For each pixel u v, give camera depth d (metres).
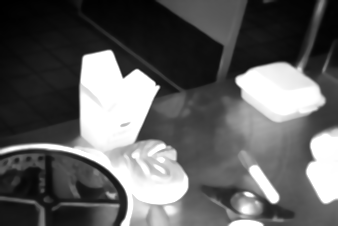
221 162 1.433
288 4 4.568
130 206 0.973
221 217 1.292
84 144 1.393
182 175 1.301
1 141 1.351
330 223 1.340
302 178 1.442
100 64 1.397
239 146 1.493
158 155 1.332
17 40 3.506
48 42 3.550
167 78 3.429
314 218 1.343
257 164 1.452
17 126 2.921
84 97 1.365
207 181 1.372
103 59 1.401
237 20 3.061
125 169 1.292
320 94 1.653
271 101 1.575
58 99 3.144
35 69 3.315
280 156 1.492
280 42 4.076
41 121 2.982
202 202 1.316
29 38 3.546
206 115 1.569
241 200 1.307
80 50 3.546
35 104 3.077
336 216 1.361
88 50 3.562
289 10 4.489
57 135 1.400
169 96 1.605
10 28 3.592
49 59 3.415
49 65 3.369
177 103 1.586
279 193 1.385
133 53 3.576
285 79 1.616
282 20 4.339
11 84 3.170
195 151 1.447
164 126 1.500
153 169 1.286
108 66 1.409
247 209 1.317
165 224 1.187
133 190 1.284
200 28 3.204
